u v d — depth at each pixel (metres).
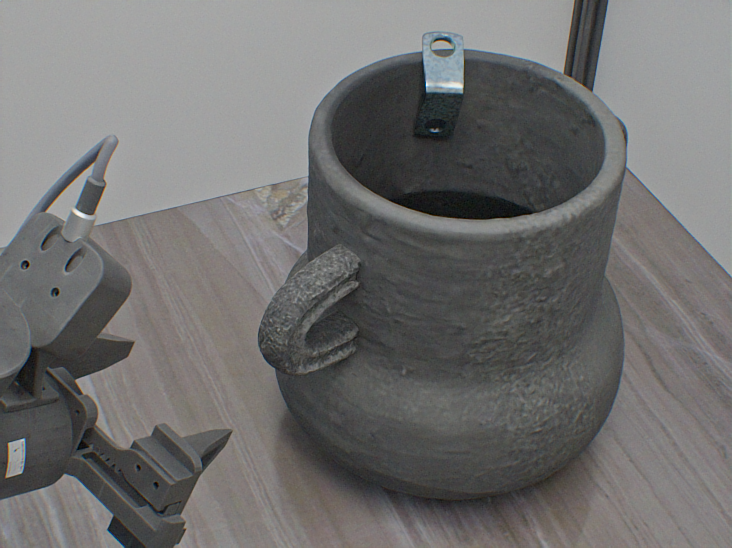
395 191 0.905
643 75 1.091
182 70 1.010
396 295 0.762
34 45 0.949
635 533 0.860
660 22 1.052
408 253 0.740
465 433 0.798
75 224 0.567
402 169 0.895
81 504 0.862
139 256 1.041
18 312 0.538
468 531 0.857
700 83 1.024
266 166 1.099
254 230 1.069
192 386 0.942
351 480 0.884
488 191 0.910
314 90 1.071
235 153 1.078
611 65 1.131
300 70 1.054
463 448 0.802
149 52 0.989
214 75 1.025
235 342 0.975
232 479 0.881
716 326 1.006
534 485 0.886
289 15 1.019
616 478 0.893
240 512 0.862
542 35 1.132
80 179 1.033
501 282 0.746
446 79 0.836
